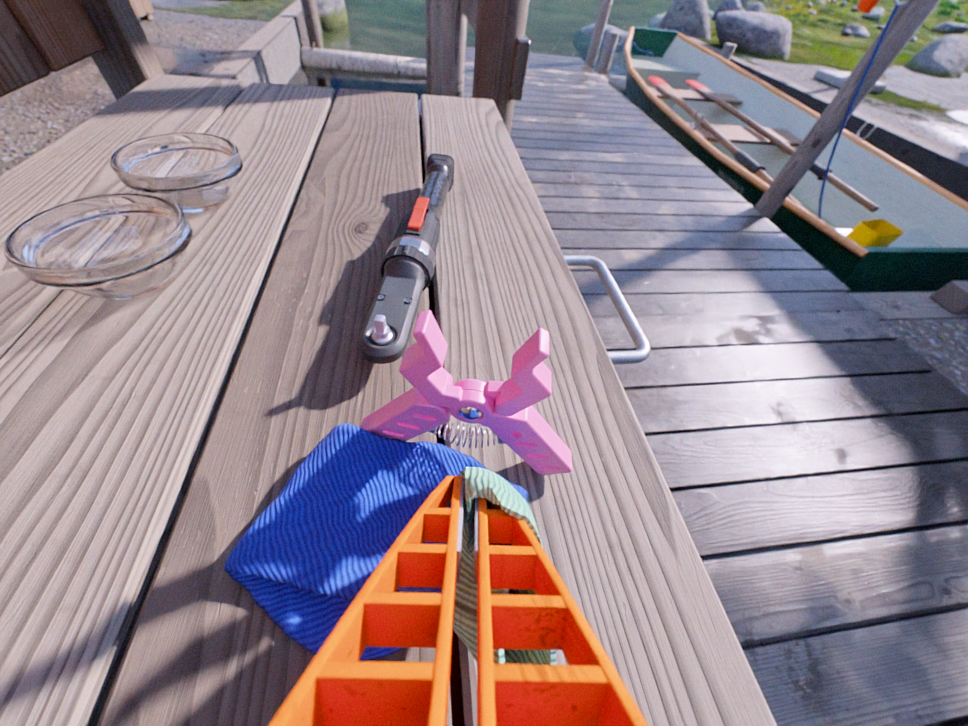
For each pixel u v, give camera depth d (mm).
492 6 605
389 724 66
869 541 717
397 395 220
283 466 186
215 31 2651
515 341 258
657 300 1141
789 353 1043
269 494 177
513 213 373
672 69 3241
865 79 1242
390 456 180
